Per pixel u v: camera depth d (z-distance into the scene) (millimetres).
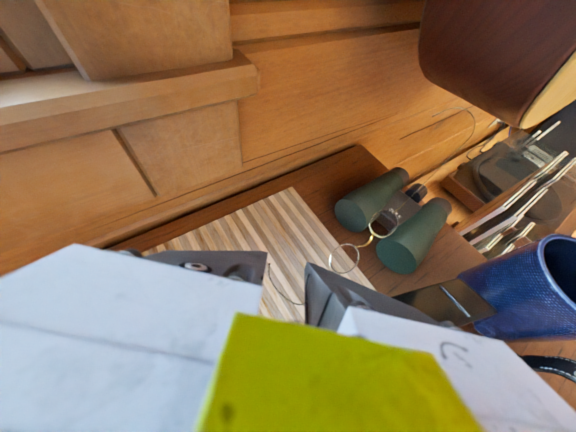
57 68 134
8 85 119
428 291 200
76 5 106
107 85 129
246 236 277
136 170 188
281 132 278
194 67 151
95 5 109
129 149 173
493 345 55
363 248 291
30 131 119
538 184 517
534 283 191
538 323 196
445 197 842
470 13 141
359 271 272
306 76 236
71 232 218
